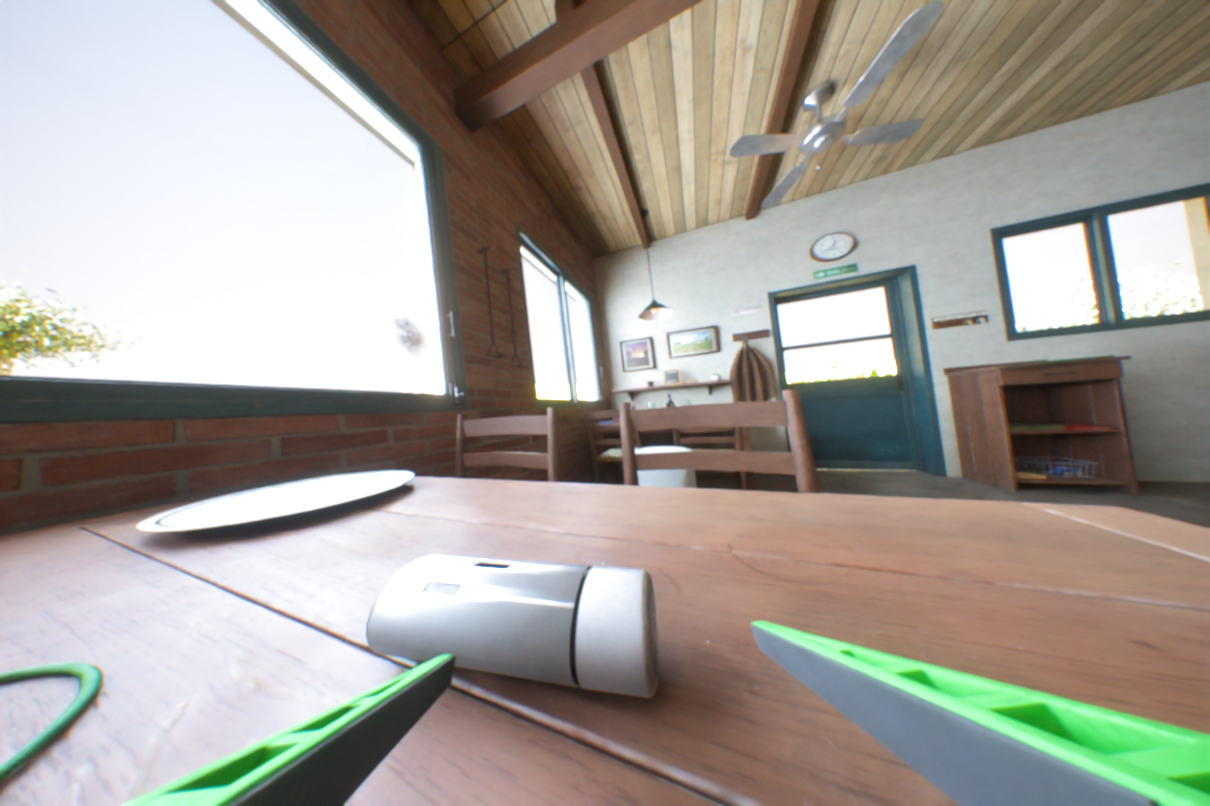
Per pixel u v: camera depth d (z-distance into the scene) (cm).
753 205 231.3
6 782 9.2
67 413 42.4
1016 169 189.6
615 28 103.4
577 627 10.3
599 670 9.6
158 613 17.5
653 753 8.8
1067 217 181.9
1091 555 17.2
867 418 235.4
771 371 238.6
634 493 35.8
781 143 155.6
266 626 15.7
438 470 99.7
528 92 122.1
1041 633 12.2
